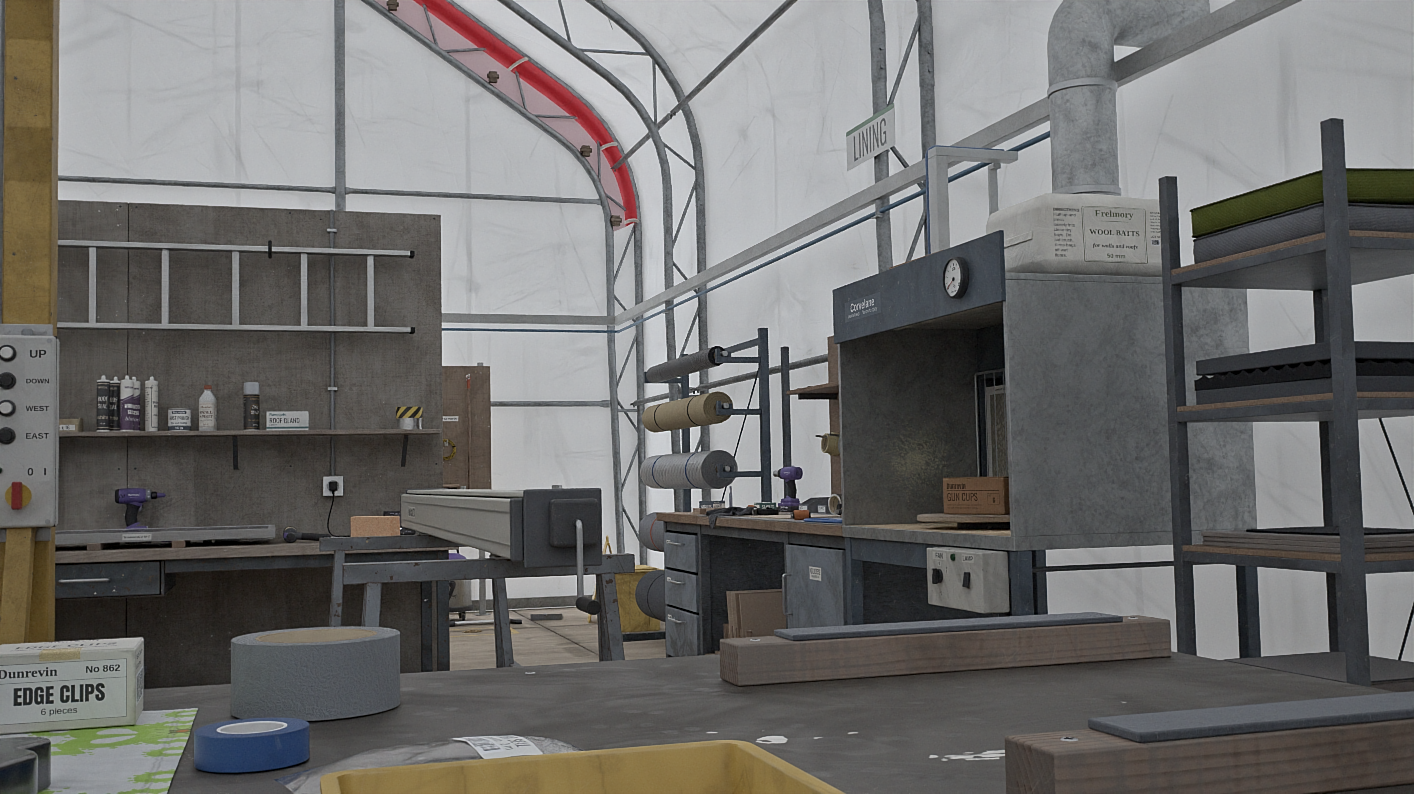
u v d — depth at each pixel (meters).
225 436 5.765
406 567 2.730
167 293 5.683
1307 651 4.290
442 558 5.322
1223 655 4.675
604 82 11.413
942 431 5.025
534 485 11.686
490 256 11.697
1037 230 3.941
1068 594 5.583
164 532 5.059
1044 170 5.753
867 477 4.923
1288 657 3.470
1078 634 1.093
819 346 8.138
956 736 0.798
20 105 3.051
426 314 6.089
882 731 0.818
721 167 9.914
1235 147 4.609
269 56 11.245
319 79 11.355
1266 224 3.256
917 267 4.291
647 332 11.897
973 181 6.335
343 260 5.994
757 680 1.009
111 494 5.652
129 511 5.565
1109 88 4.533
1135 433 3.899
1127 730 0.621
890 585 5.060
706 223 10.258
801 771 0.457
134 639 0.931
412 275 6.081
